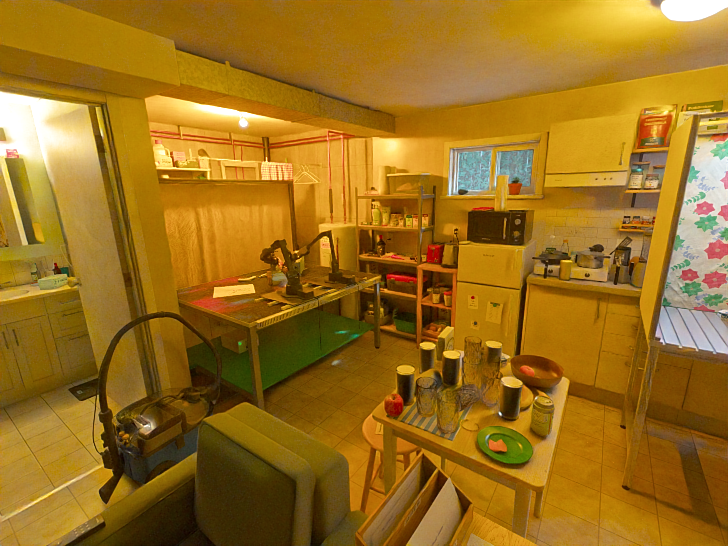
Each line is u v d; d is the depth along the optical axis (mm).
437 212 3492
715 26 1643
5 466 2051
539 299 2559
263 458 980
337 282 2934
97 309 2418
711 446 2098
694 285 1941
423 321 3658
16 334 2570
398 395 1287
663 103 2371
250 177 4550
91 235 2186
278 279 3216
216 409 2541
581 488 1820
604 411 2436
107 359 1699
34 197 2889
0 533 1645
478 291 2805
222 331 3589
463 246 2798
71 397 2733
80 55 1396
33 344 2661
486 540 763
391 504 744
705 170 1819
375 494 1805
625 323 2280
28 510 1761
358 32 1615
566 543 1543
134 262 2018
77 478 1948
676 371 2179
